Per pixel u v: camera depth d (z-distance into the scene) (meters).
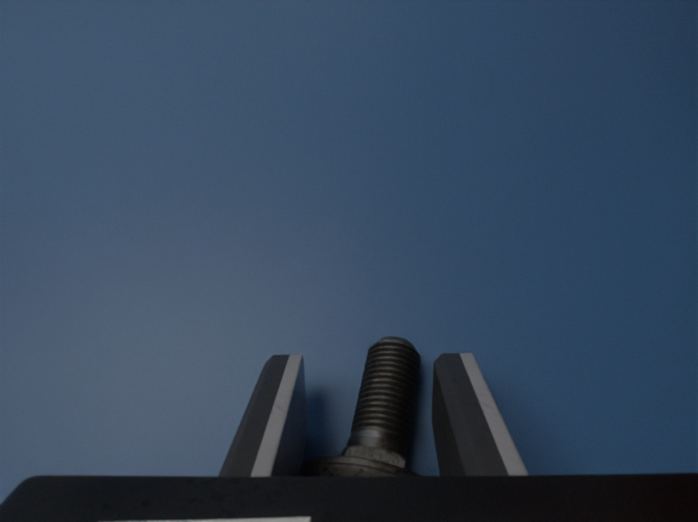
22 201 0.176
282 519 0.063
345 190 0.171
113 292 0.161
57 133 0.186
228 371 0.151
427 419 0.143
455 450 0.100
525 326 0.151
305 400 0.138
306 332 0.154
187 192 0.174
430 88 0.185
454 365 0.125
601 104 0.179
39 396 0.150
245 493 0.068
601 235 0.161
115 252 0.167
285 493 0.068
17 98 0.193
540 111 0.179
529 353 0.148
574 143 0.174
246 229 0.167
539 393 0.144
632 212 0.163
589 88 0.182
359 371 0.149
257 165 0.176
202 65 0.194
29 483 0.070
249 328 0.155
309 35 0.197
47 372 0.153
